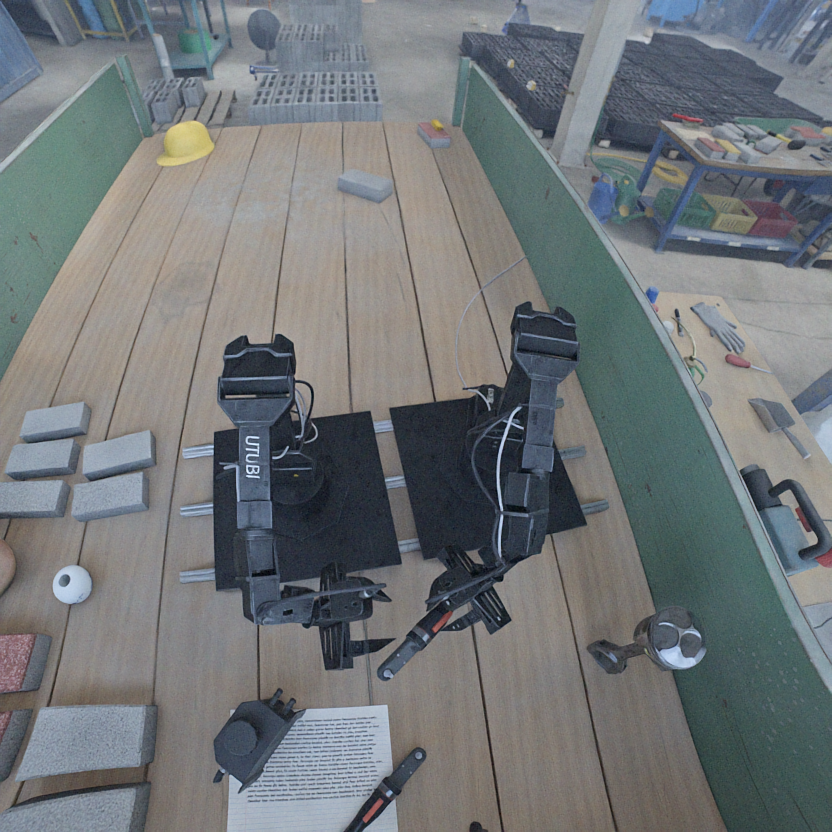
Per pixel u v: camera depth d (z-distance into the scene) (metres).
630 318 0.979
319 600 0.575
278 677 0.794
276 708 0.687
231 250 1.468
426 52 5.948
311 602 0.572
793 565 0.860
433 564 0.941
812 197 3.564
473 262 1.500
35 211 1.259
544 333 0.656
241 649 0.816
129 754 0.644
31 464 0.942
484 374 1.230
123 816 0.600
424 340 1.290
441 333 1.302
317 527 0.930
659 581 0.902
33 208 1.250
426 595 0.904
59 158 1.369
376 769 0.716
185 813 0.650
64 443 0.981
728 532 0.702
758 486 0.975
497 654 0.846
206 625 0.834
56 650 0.768
